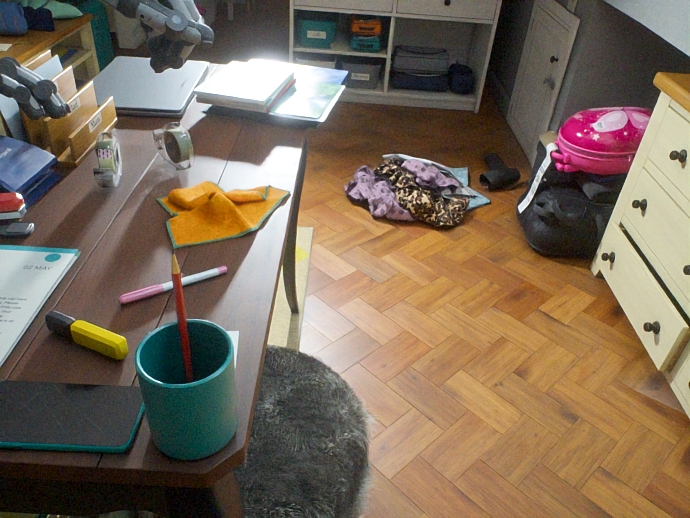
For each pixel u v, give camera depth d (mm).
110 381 577
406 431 1558
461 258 2256
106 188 891
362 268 2158
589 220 2198
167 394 454
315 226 2377
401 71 3544
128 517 1231
